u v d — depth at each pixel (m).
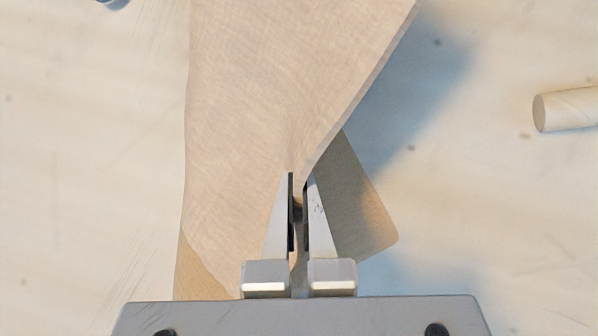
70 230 0.271
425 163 0.245
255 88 0.190
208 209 0.208
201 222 0.208
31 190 0.275
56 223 0.272
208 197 0.209
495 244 0.238
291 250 0.157
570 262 0.233
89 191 0.270
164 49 0.268
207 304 0.111
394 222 0.246
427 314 0.107
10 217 0.276
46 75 0.277
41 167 0.275
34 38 0.279
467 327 0.103
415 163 0.246
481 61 0.243
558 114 0.215
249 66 0.190
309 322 0.106
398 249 0.245
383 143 0.248
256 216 0.196
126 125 0.269
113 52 0.272
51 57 0.277
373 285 0.246
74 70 0.275
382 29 0.130
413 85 0.248
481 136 0.242
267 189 0.195
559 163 0.236
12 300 0.274
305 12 0.159
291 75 0.170
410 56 0.248
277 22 0.172
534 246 0.236
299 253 0.183
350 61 0.139
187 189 0.219
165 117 0.266
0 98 0.281
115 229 0.267
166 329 0.105
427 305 0.109
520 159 0.239
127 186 0.267
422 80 0.247
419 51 0.248
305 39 0.160
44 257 0.272
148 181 0.266
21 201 0.276
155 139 0.266
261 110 0.191
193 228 0.211
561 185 0.235
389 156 0.248
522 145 0.239
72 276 0.269
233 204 0.201
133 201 0.266
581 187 0.234
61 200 0.272
